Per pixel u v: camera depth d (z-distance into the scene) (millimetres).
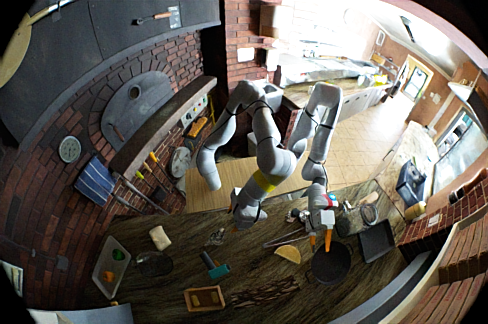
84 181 428
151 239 642
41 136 192
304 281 551
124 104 605
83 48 178
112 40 264
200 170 770
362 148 2305
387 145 2415
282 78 1436
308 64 1467
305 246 661
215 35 1012
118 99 555
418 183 833
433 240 316
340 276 533
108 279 396
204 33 975
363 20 1562
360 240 616
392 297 238
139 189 910
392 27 1329
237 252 646
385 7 680
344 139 2410
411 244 472
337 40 1825
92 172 474
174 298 472
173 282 524
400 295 228
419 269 265
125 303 380
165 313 409
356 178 1930
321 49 1873
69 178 369
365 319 218
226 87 1328
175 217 731
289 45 1577
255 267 604
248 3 733
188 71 1043
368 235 659
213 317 436
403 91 5125
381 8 790
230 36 912
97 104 451
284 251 626
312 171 549
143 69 640
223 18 784
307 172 553
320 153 522
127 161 625
